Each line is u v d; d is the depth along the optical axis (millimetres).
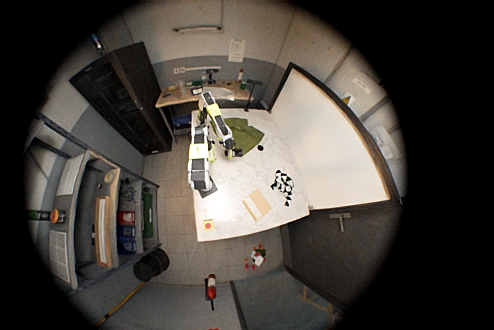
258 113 1090
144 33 454
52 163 284
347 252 357
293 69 542
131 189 1071
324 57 352
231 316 517
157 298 727
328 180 527
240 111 1085
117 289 544
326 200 545
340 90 344
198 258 1227
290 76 610
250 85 1359
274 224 670
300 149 781
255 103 1733
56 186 312
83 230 478
